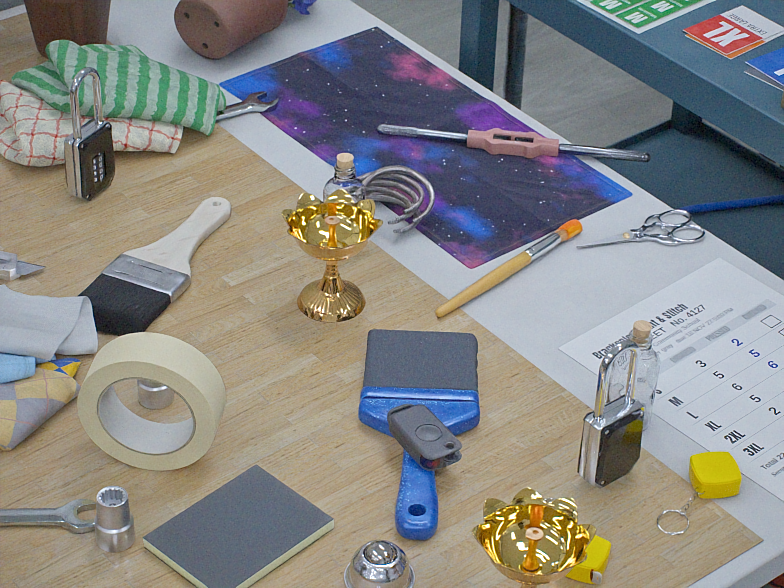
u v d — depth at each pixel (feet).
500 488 5.185
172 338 5.073
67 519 5.011
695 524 5.096
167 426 5.252
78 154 6.069
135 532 5.014
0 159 6.382
